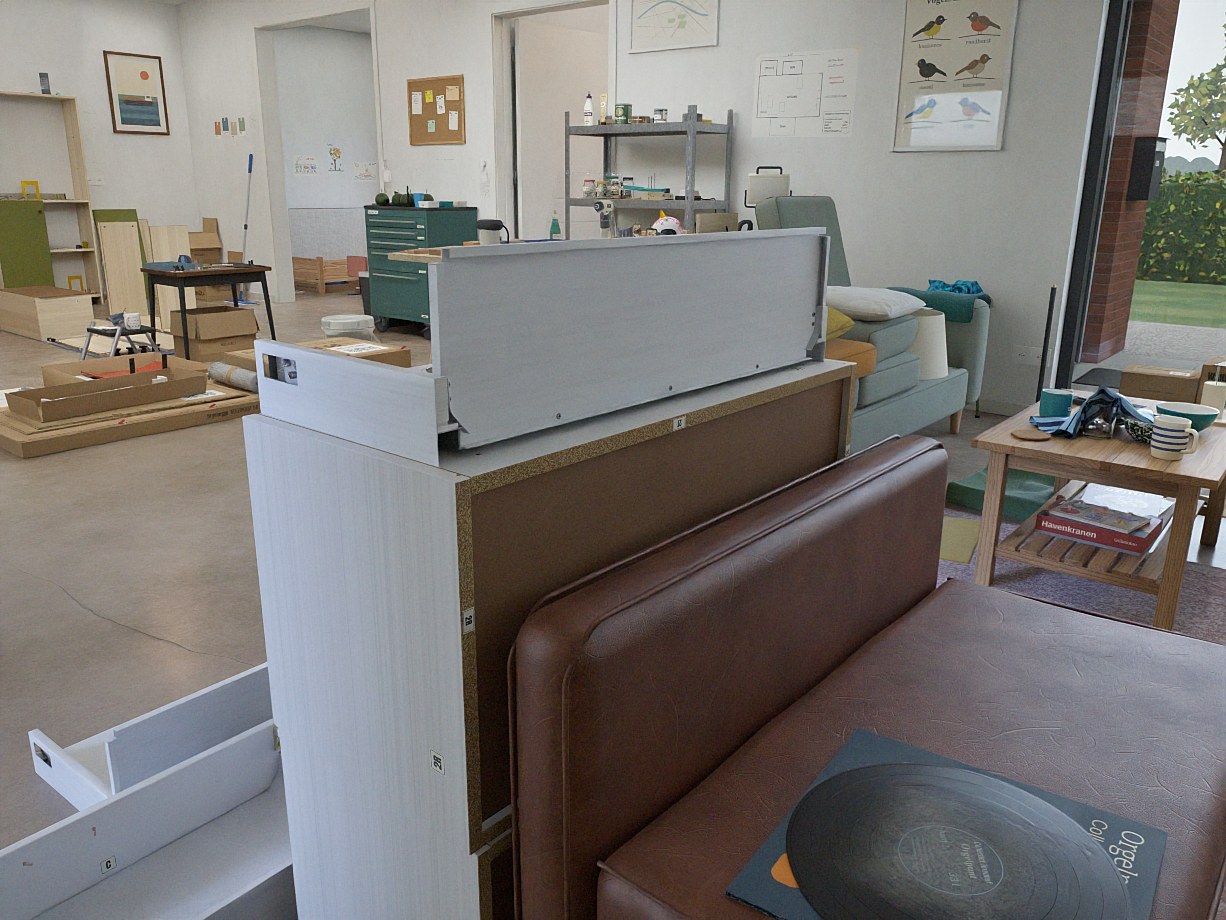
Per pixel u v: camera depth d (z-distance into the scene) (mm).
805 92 4867
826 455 1439
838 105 4769
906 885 841
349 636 1016
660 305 1117
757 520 1129
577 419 1025
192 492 3301
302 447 998
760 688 1120
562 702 855
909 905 818
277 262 8373
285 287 8478
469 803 936
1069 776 1005
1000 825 917
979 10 4245
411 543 905
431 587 899
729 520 1132
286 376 1051
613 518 1052
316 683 1085
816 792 968
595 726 880
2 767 1749
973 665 1240
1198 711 1140
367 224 6667
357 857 1117
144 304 7402
